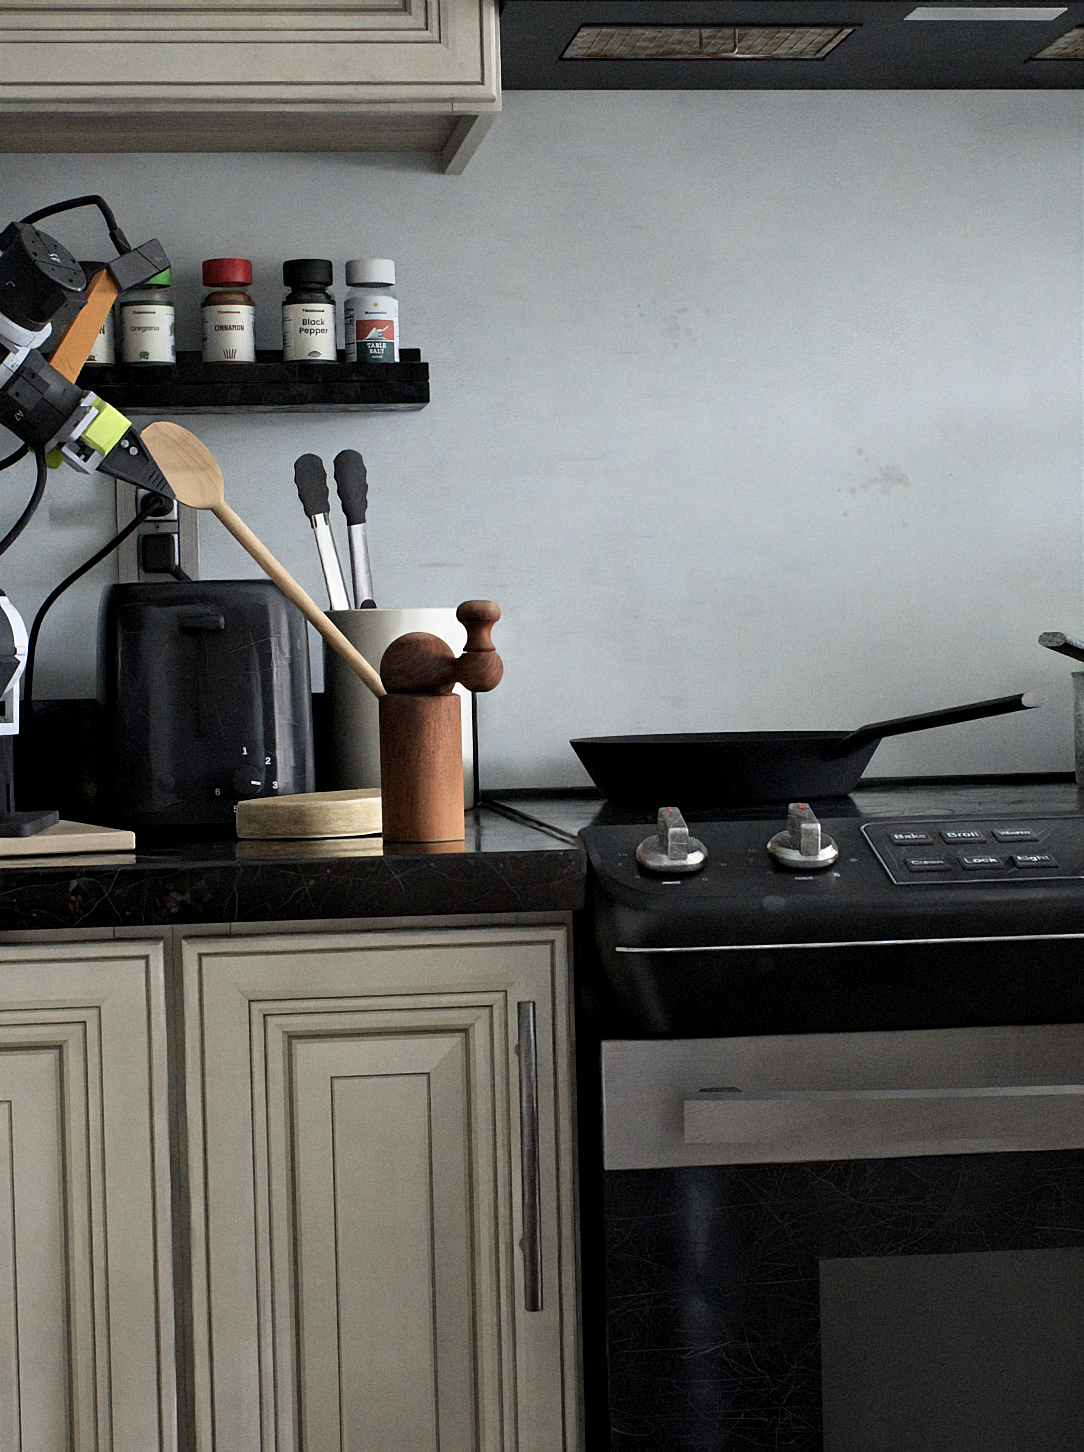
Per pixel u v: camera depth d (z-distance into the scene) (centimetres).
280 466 262.4
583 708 266.2
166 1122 197.2
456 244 263.9
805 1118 191.6
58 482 260.0
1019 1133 191.2
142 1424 197.3
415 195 263.4
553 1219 200.5
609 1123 197.3
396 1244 199.4
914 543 269.6
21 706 257.8
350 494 247.1
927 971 195.3
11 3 227.2
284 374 253.7
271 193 261.8
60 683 260.4
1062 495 271.3
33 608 259.9
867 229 268.5
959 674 270.4
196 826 229.5
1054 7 235.4
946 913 194.4
